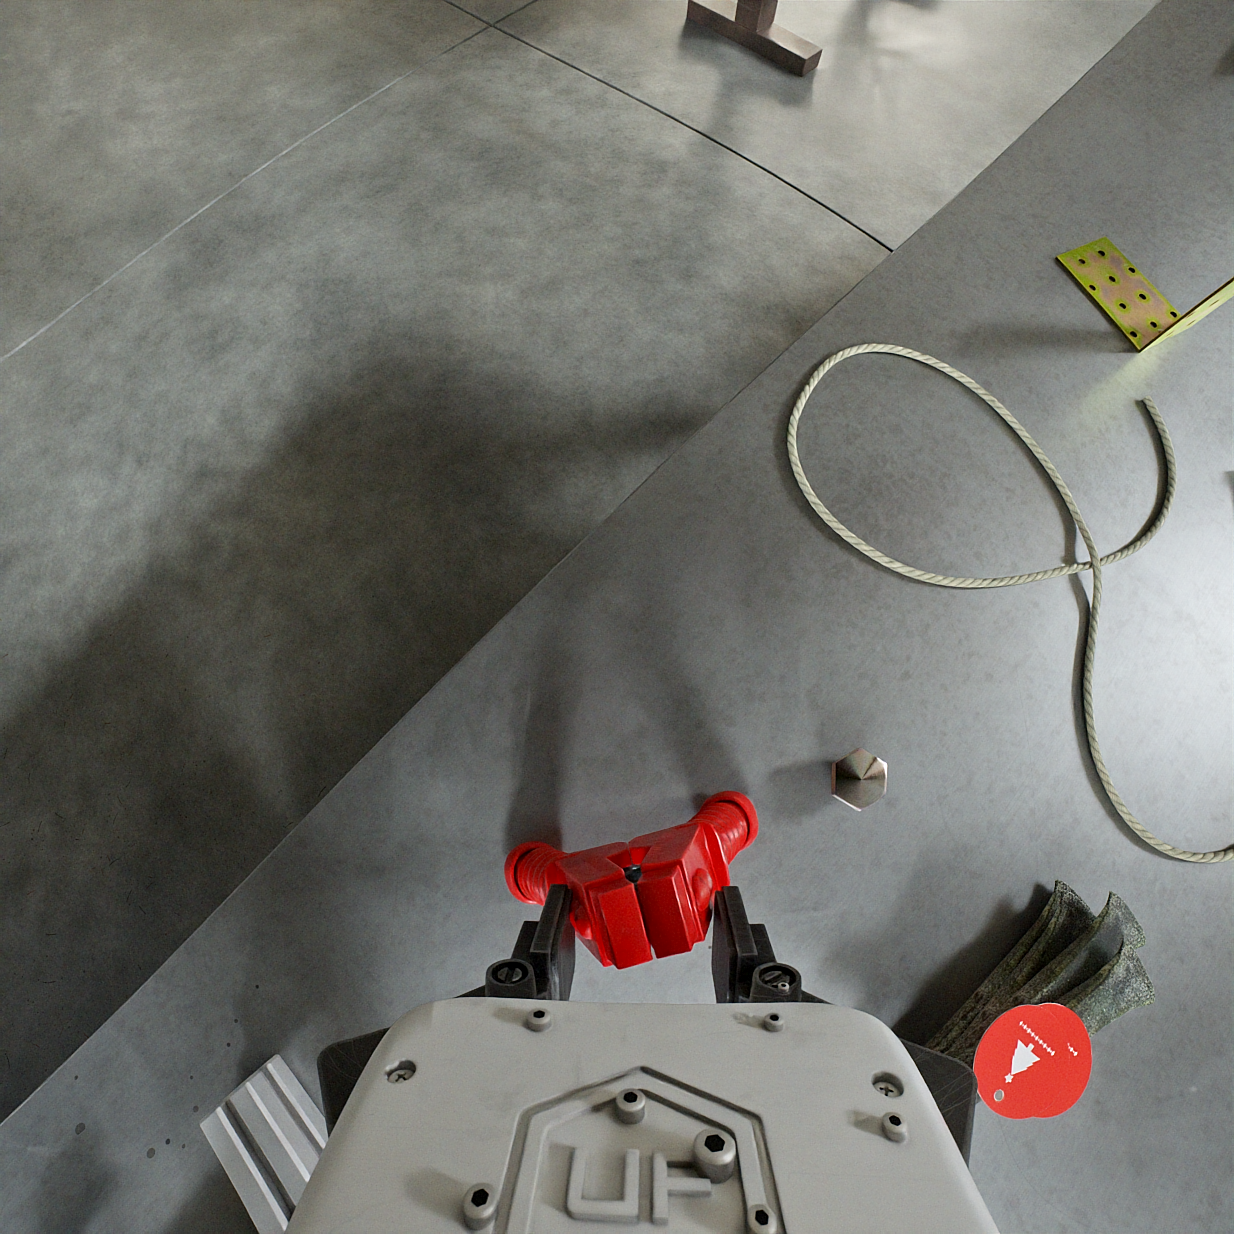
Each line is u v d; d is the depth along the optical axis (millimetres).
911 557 332
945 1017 267
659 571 331
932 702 310
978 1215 66
